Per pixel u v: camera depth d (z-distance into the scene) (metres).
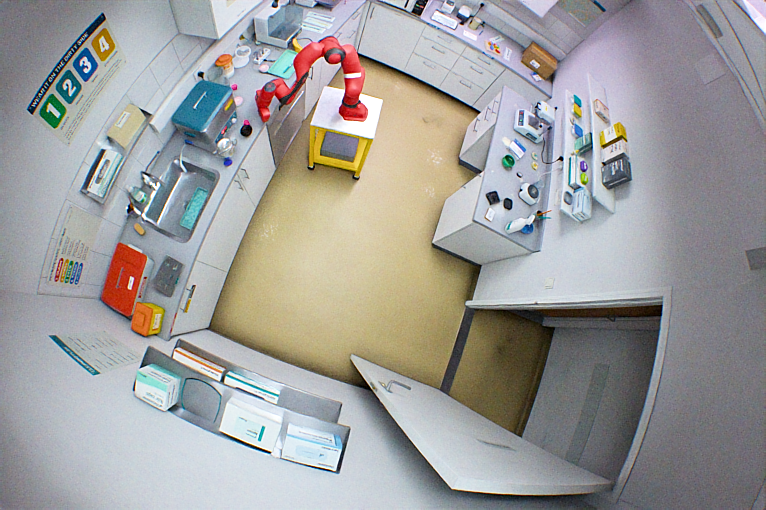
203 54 1.279
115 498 0.233
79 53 0.417
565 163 1.741
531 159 2.250
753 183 0.470
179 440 0.586
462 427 1.240
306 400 1.157
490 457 0.852
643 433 0.789
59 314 0.655
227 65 1.460
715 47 0.541
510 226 1.978
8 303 0.345
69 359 0.500
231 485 0.527
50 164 0.537
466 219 2.156
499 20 2.354
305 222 2.520
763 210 0.424
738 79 0.411
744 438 0.333
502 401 2.843
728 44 0.249
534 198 2.067
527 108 2.361
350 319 2.518
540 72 2.485
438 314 2.764
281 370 1.928
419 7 2.040
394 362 2.574
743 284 0.571
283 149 2.342
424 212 2.872
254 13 1.444
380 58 2.843
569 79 2.276
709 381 0.606
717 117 0.630
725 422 0.453
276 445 0.847
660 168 1.144
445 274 2.843
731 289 0.628
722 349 0.598
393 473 0.964
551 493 0.666
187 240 1.403
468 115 3.248
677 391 0.736
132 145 0.952
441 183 2.979
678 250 0.955
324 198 2.600
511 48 2.483
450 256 2.887
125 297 1.133
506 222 2.058
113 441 0.382
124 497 0.256
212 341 1.803
